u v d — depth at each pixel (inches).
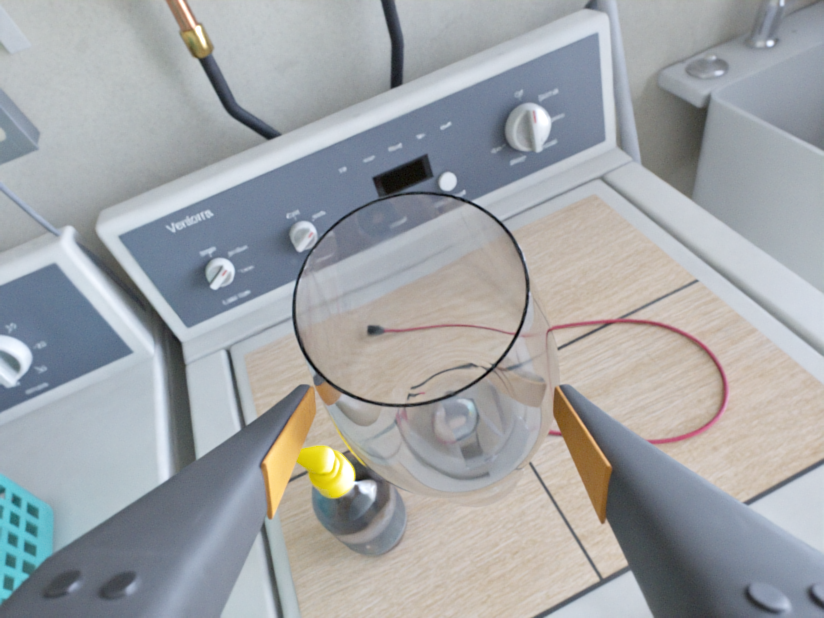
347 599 16.63
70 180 26.00
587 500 16.98
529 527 16.83
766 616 2.43
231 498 3.50
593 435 4.32
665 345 19.97
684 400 18.42
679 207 24.52
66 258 22.11
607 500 3.90
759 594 2.52
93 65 23.00
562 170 28.03
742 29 36.72
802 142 28.48
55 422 24.31
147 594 2.65
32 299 22.42
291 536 18.33
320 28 25.65
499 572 16.18
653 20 33.17
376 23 26.54
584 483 4.37
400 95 23.75
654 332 20.43
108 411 24.04
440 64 29.50
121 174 26.78
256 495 3.82
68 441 23.41
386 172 24.69
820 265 31.10
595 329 21.11
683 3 33.17
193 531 3.12
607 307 21.67
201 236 23.41
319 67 26.95
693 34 35.28
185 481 3.66
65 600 2.60
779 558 2.79
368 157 24.07
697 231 23.34
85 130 24.69
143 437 22.64
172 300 24.51
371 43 27.14
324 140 23.12
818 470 16.12
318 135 23.07
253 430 4.45
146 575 2.76
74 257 22.26
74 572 2.75
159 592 2.67
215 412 22.67
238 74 25.63
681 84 34.62
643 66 35.51
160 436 22.57
